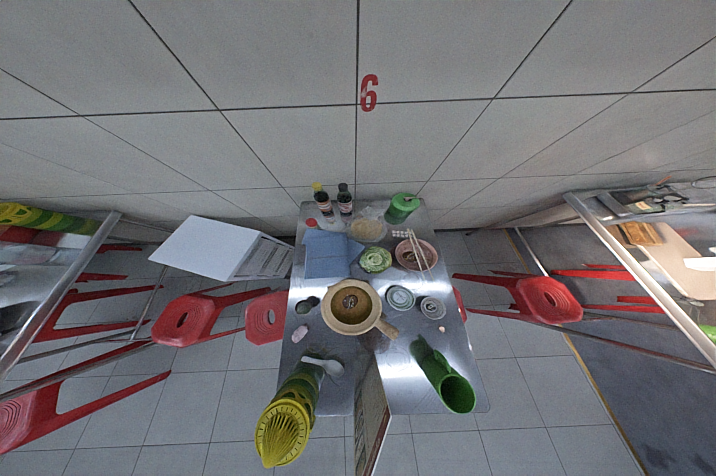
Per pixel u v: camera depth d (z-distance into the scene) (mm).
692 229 603
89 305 1180
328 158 461
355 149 434
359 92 297
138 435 867
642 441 824
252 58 245
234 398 929
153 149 404
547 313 730
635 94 322
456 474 786
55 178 496
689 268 532
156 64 247
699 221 618
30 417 604
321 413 392
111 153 410
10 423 597
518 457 807
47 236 641
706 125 404
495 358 994
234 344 1051
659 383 925
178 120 334
